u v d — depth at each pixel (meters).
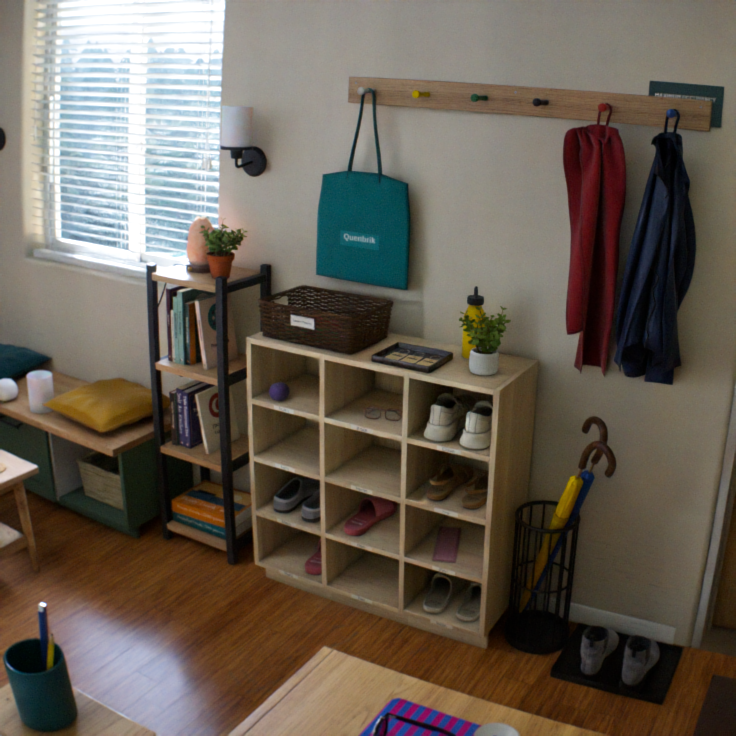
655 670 2.648
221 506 3.174
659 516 2.746
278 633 2.704
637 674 2.509
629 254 2.486
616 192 2.525
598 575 2.863
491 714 1.409
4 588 2.675
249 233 3.144
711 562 2.707
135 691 2.295
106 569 2.925
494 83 2.699
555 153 2.667
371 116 2.876
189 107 3.232
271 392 2.813
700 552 2.715
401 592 2.749
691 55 2.465
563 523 2.638
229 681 2.422
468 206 2.803
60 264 3.602
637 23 2.506
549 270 2.740
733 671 2.652
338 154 2.947
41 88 3.616
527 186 2.718
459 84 2.722
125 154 3.416
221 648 2.580
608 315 2.620
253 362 2.818
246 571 3.054
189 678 2.404
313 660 1.514
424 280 2.908
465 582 2.939
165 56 3.264
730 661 2.708
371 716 1.376
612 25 2.534
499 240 2.784
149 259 3.582
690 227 2.523
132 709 2.212
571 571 2.898
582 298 2.593
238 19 3.010
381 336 2.860
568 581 2.709
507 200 2.751
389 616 2.851
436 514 2.920
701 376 2.618
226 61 3.058
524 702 2.470
